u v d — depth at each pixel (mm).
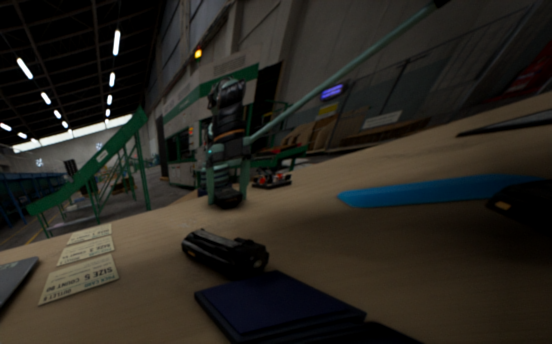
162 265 305
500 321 154
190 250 291
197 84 3413
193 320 195
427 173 379
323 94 6473
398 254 220
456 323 155
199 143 3776
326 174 516
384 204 312
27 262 429
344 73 618
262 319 164
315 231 290
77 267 372
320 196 400
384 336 150
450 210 271
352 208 327
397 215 283
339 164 566
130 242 428
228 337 165
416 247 224
